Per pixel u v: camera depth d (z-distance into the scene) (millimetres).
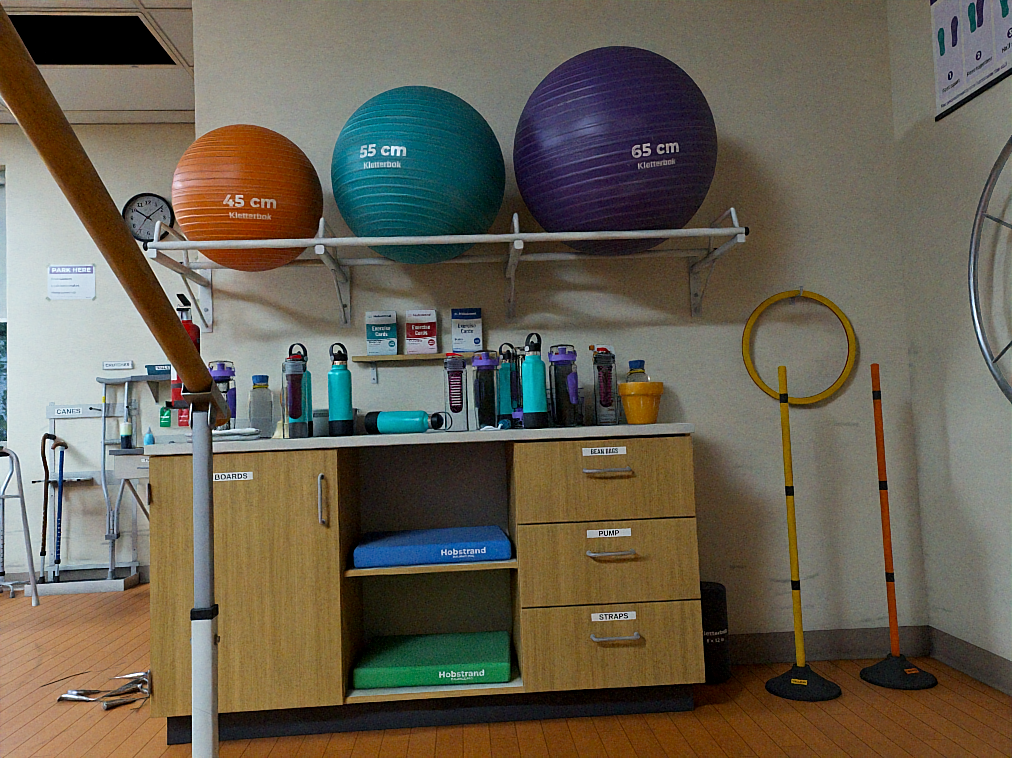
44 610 4397
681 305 3024
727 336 3026
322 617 2375
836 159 3092
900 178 3075
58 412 5118
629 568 2434
